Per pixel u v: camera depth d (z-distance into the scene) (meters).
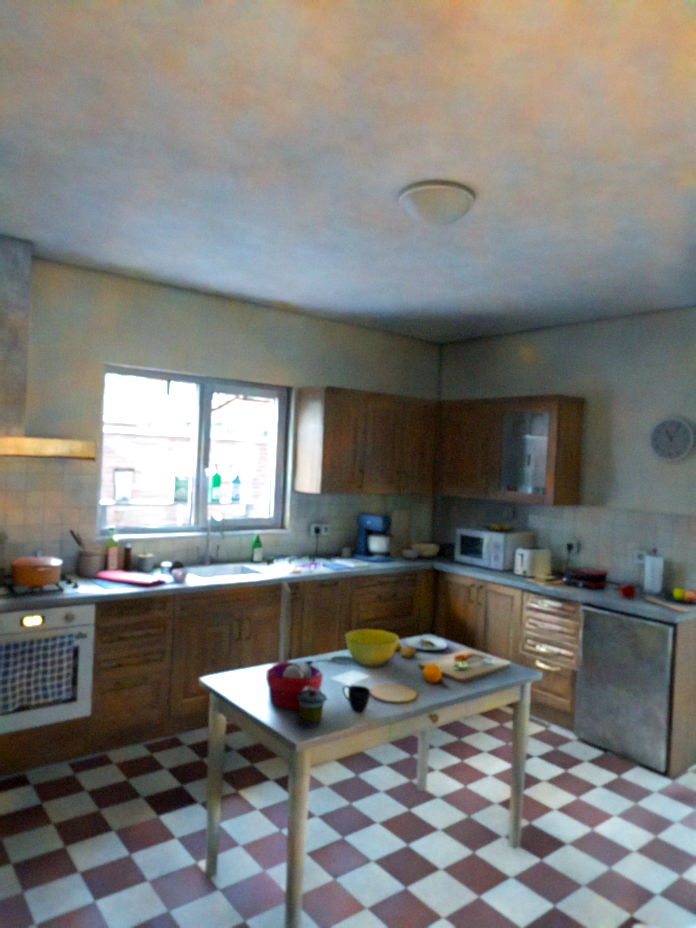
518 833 2.831
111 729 3.474
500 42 1.618
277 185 2.541
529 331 5.026
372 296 4.210
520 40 1.607
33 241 3.389
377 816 3.031
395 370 5.434
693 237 2.893
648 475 4.256
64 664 3.196
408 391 5.537
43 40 1.695
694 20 1.508
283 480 4.886
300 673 2.300
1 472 3.606
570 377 4.732
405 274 3.677
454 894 2.509
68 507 3.835
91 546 3.927
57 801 3.033
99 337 3.915
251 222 2.962
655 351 4.242
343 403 4.685
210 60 1.748
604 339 4.529
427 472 5.253
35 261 3.678
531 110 1.921
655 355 4.241
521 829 2.978
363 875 2.598
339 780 3.353
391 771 3.475
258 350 4.605
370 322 5.016
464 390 5.535
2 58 1.783
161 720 3.717
